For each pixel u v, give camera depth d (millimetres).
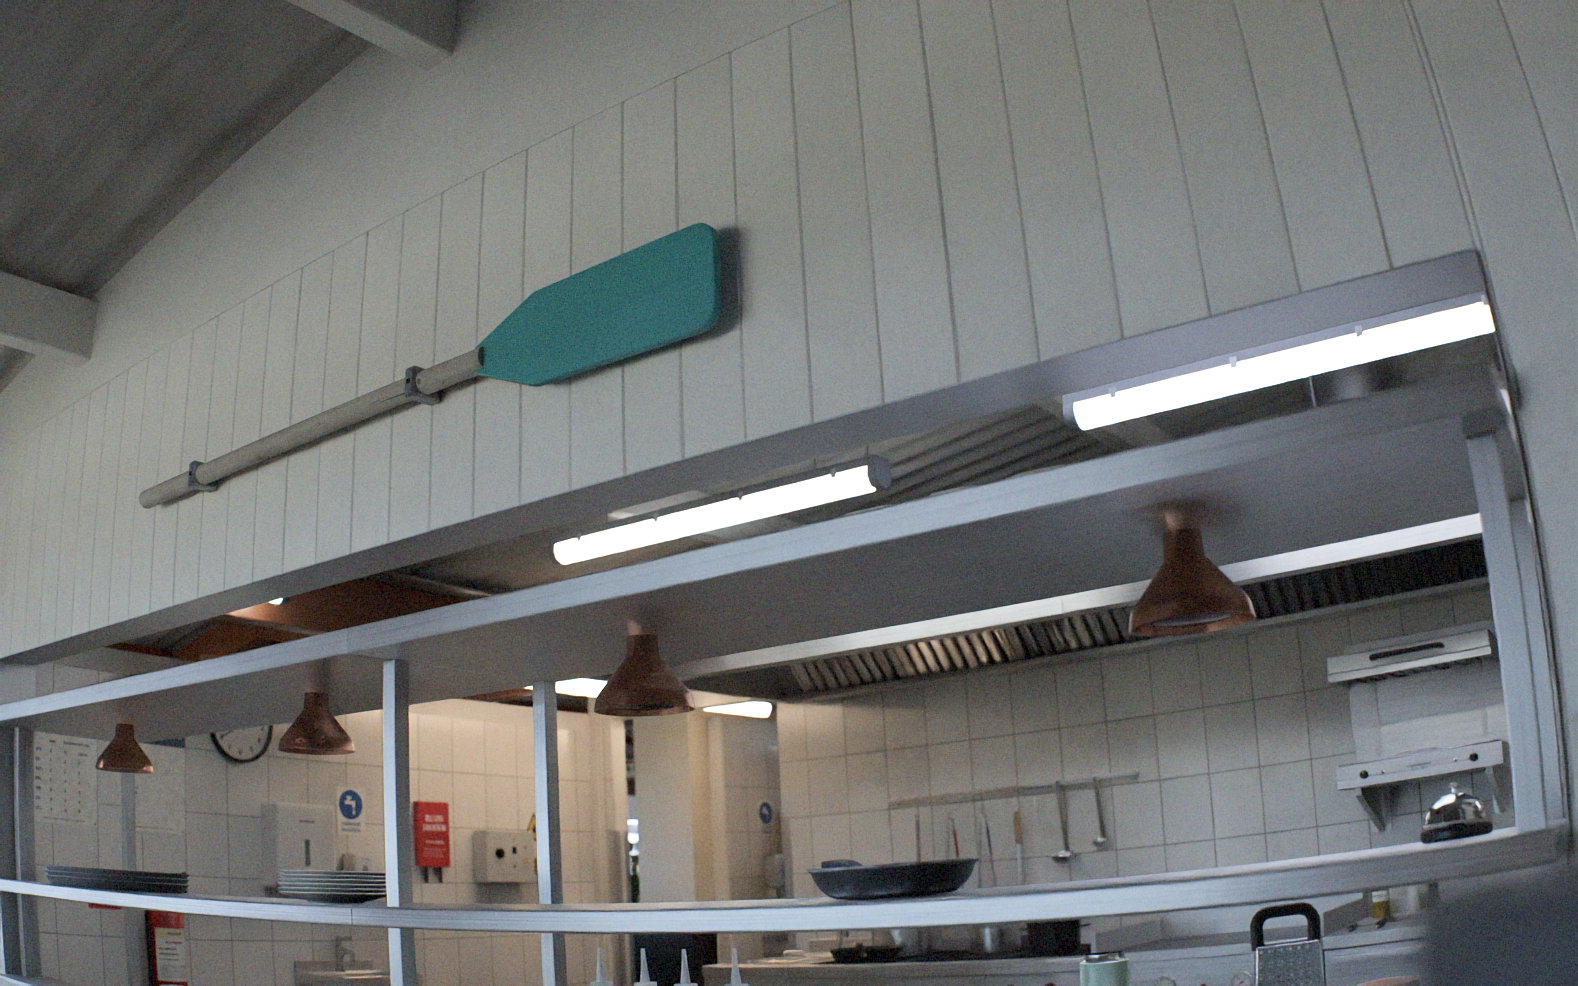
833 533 1512
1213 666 4987
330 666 2091
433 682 2279
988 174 1539
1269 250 1322
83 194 2558
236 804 4974
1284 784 4734
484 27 2177
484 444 1951
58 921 4177
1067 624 5148
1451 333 2906
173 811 4721
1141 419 4734
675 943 7108
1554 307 1138
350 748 2338
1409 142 1250
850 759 5832
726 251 1748
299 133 2473
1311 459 1252
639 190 1866
